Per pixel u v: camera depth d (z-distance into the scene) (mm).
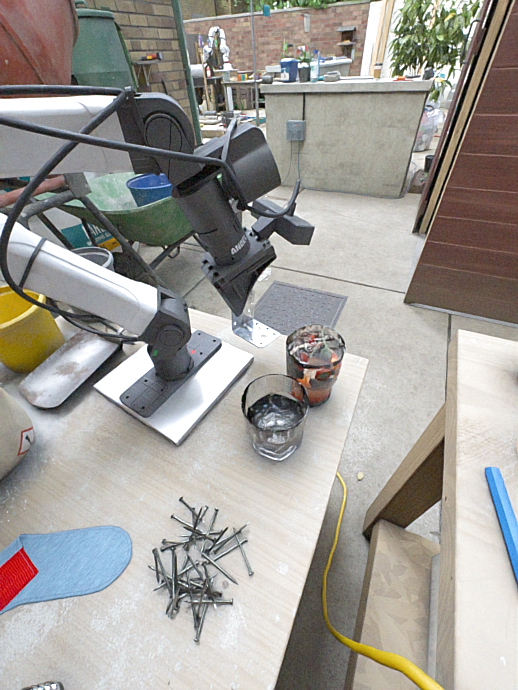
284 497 381
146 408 461
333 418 461
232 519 365
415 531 873
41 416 486
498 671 184
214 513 366
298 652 705
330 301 1703
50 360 534
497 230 1240
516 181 1112
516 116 1003
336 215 2604
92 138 208
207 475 406
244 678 271
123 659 283
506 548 229
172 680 272
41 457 434
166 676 274
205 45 6989
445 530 258
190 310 677
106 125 253
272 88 2686
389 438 1085
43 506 385
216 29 6187
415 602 612
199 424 463
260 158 310
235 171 312
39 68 772
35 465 425
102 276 367
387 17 6395
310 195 3002
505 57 930
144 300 393
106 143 212
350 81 2508
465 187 1191
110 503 385
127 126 257
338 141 2769
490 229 1248
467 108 1719
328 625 561
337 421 457
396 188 2822
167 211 1333
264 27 7463
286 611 303
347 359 549
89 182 1529
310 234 381
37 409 495
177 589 285
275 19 7276
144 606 310
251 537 351
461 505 251
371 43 6849
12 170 263
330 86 2501
